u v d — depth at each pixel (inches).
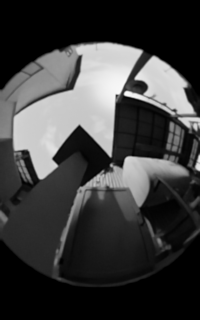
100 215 16.68
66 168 9.95
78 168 12.58
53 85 82.24
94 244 9.38
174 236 5.94
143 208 24.11
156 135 75.72
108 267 4.02
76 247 8.25
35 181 125.52
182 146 75.48
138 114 63.42
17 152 93.40
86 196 23.07
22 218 2.18
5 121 55.88
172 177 21.23
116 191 25.73
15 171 21.95
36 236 2.06
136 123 71.80
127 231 11.89
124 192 25.11
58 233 3.49
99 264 4.84
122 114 68.53
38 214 3.44
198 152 66.63
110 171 74.48
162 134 73.41
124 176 46.58
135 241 9.02
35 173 113.13
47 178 6.33
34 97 95.74
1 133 55.87
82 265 4.32
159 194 21.02
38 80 42.05
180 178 20.66
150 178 21.48
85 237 10.82
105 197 22.98
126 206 19.20
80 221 14.62
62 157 19.68
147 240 8.15
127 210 17.80
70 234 10.78
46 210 4.21
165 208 27.92
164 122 65.03
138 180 28.04
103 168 20.58
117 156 92.49
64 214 5.24
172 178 21.00
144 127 72.92
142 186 24.56
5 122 57.24
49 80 58.94
